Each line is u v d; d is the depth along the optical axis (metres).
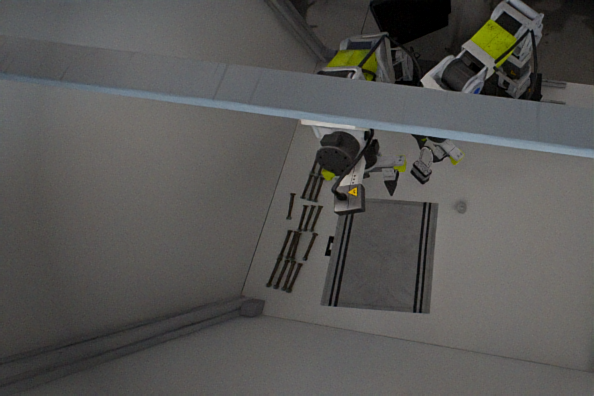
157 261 0.563
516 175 0.867
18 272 0.389
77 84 0.226
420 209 0.842
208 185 0.649
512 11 0.503
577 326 0.751
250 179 0.767
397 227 0.829
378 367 0.587
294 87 0.220
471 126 0.208
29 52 0.233
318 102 0.216
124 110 0.480
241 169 0.734
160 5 0.512
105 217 0.474
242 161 0.734
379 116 0.212
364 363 0.594
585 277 0.784
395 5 1.565
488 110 0.212
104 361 0.468
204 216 0.649
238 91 0.220
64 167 0.420
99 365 0.460
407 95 0.216
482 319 0.759
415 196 0.854
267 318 0.753
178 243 0.599
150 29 0.501
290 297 0.782
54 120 0.404
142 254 0.535
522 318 0.758
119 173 0.485
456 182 0.864
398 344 0.714
